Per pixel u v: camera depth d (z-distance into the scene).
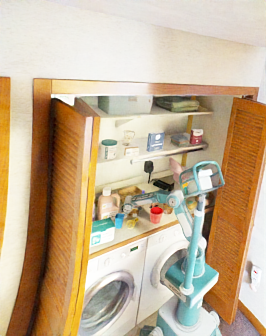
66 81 1.302
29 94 1.229
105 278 1.950
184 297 1.726
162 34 1.600
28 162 1.296
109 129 2.505
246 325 2.481
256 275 2.402
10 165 1.251
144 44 1.539
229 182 2.356
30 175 1.310
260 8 0.553
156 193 1.874
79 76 1.350
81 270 1.286
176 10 0.785
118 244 1.955
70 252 1.294
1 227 1.284
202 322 1.959
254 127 2.166
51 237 1.447
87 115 1.146
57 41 1.250
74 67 1.325
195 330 1.903
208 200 2.576
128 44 1.476
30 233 1.372
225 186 2.392
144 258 2.219
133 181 2.769
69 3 1.112
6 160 1.222
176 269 1.890
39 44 1.207
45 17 1.197
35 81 1.217
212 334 1.922
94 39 1.354
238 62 2.109
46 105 1.270
